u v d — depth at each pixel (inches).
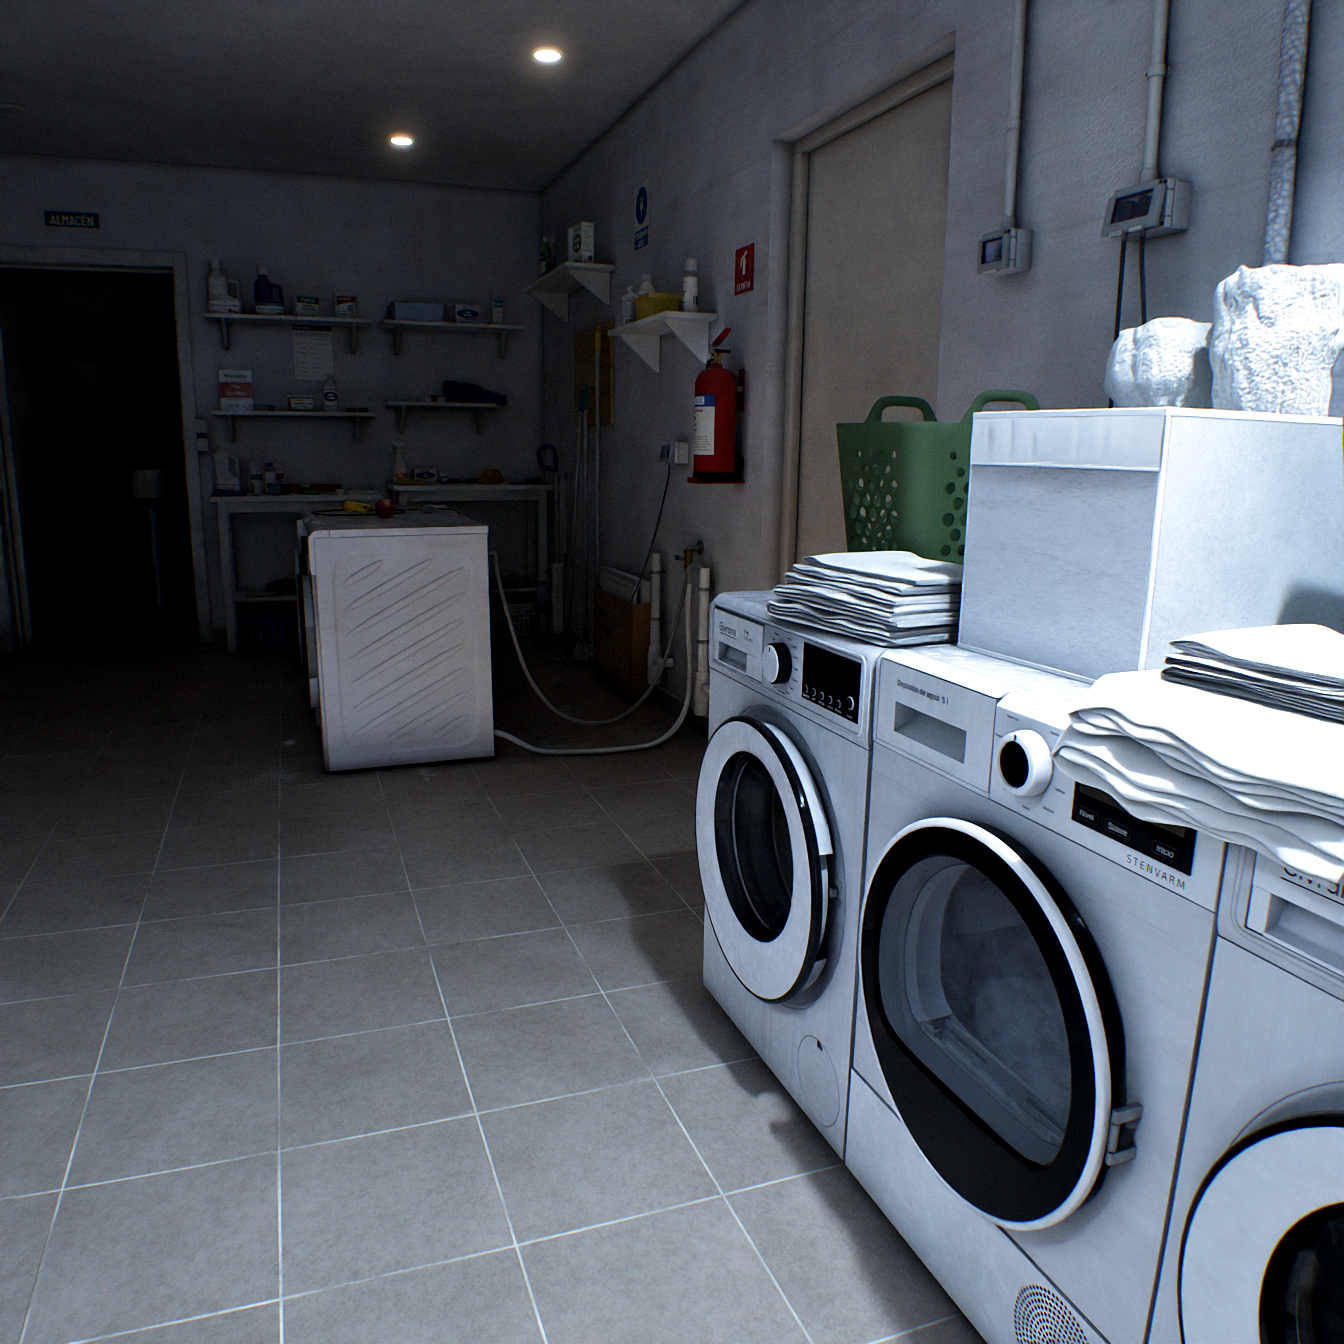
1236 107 64.86
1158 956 38.69
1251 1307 32.99
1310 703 33.79
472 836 118.63
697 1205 60.72
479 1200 60.81
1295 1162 31.10
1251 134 64.01
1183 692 36.72
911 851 51.48
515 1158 64.60
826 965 64.93
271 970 87.36
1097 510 47.55
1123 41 73.21
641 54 150.11
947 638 58.39
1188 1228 35.28
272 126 184.59
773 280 130.57
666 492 170.35
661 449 163.16
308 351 225.55
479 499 230.73
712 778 75.55
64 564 339.66
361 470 234.74
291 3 131.66
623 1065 74.81
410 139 192.15
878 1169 59.60
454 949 91.83
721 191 141.99
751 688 72.47
